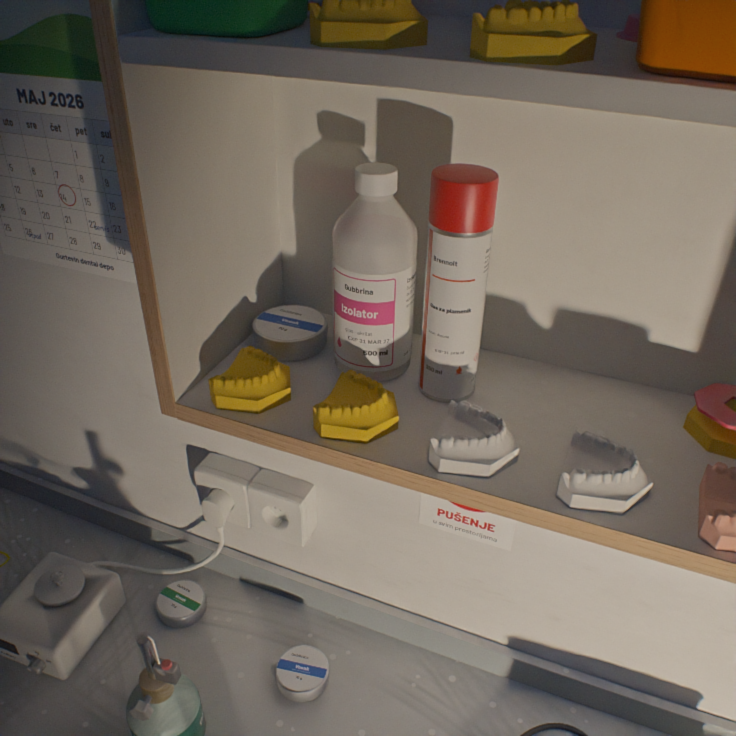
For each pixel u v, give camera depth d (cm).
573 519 50.5
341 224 58.7
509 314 66.9
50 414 110.5
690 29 33.6
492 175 52.9
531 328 66.8
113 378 99.3
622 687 89.3
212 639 100.6
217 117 57.9
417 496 87.1
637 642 84.9
